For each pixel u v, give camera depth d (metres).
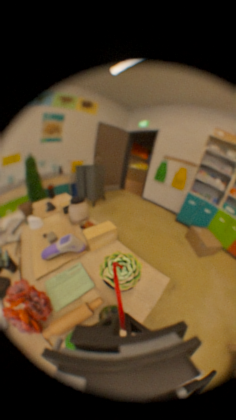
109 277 0.164
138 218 1.727
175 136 1.347
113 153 1.969
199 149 1.252
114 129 1.444
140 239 1.287
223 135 0.656
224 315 0.533
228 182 1.140
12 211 0.566
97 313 0.159
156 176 2.089
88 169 1.232
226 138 0.658
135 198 2.617
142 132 1.703
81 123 0.892
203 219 1.574
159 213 2.131
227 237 1.375
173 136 1.369
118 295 0.081
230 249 1.398
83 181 1.400
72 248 0.237
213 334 0.386
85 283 0.208
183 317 0.566
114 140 1.694
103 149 1.700
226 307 0.610
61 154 1.096
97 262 0.279
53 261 0.210
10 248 0.142
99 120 1.100
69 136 0.943
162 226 1.696
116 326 0.052
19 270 0.124
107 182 2.481
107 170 2.218
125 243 1.163
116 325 0.054
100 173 1.456
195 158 1.408
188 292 0.782
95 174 1.328
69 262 0.243
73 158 1.384
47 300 0.112
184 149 1.426
